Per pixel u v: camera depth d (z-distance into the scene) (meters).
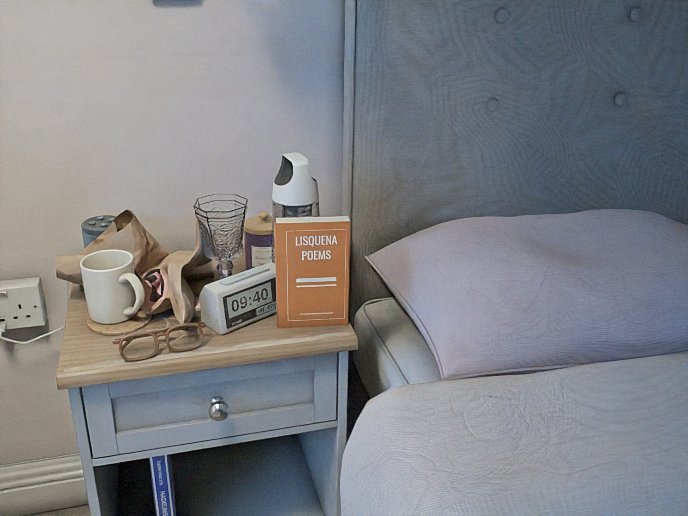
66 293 1.284
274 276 1.111
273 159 1.331
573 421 0.806
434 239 1.204
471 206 1.390
